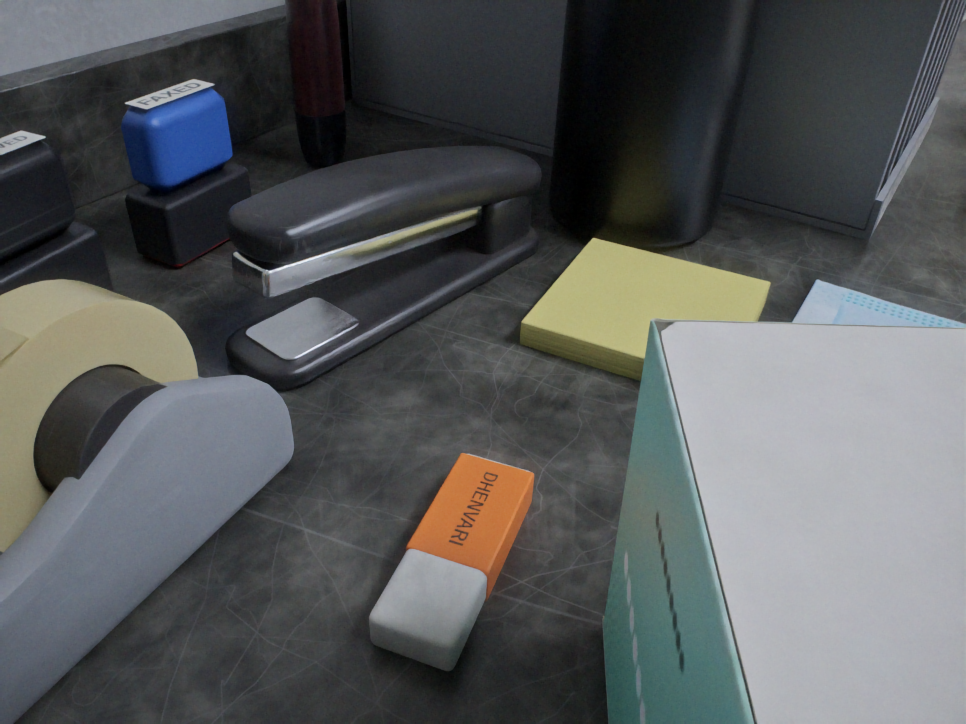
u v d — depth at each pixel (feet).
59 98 1.156
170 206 1.049
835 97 1.167
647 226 1.151
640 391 0.499
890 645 0.296
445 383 0.915
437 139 1.522
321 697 0.601
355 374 0.923
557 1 1.324
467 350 0.968
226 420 0.682
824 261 1.179
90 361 0.614
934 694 0.280
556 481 0.793
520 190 1.078
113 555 0.607
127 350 0.645
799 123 1.211
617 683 0.541
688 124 1.068
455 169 0.977
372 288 1.027
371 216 0.874
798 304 1.079
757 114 1.238
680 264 1.090
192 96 1.051
